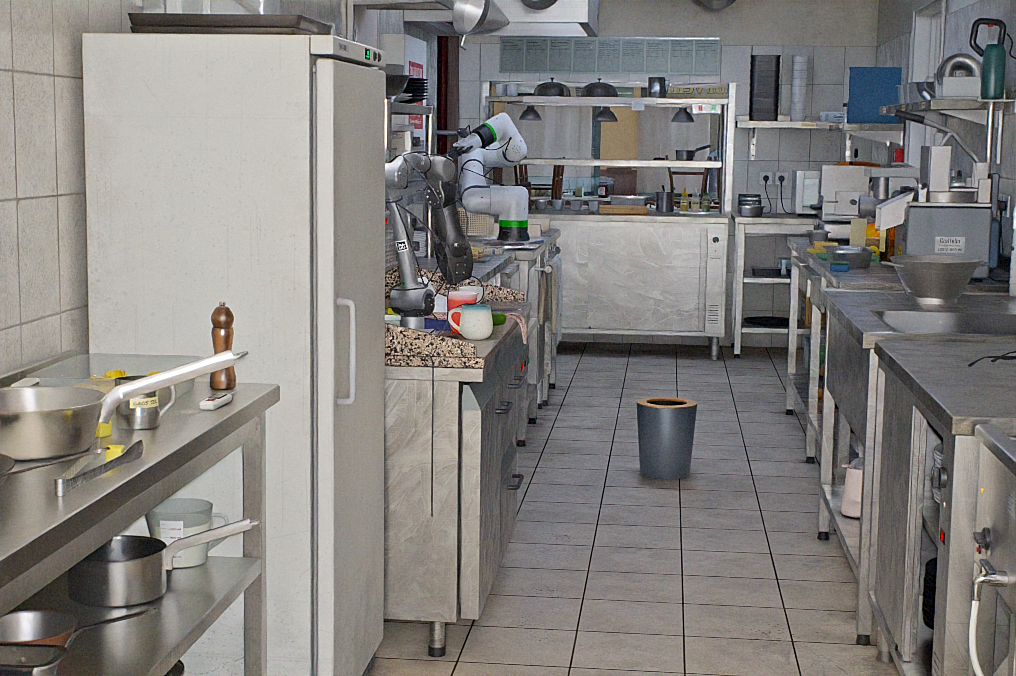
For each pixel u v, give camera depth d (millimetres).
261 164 3252
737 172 10082
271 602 3378
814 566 4970
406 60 6685
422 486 3959
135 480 2333
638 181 15737
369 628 3788
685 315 9538
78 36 3295
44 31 3118
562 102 9821
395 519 3978
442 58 14744
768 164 10054
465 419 3924
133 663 2542
